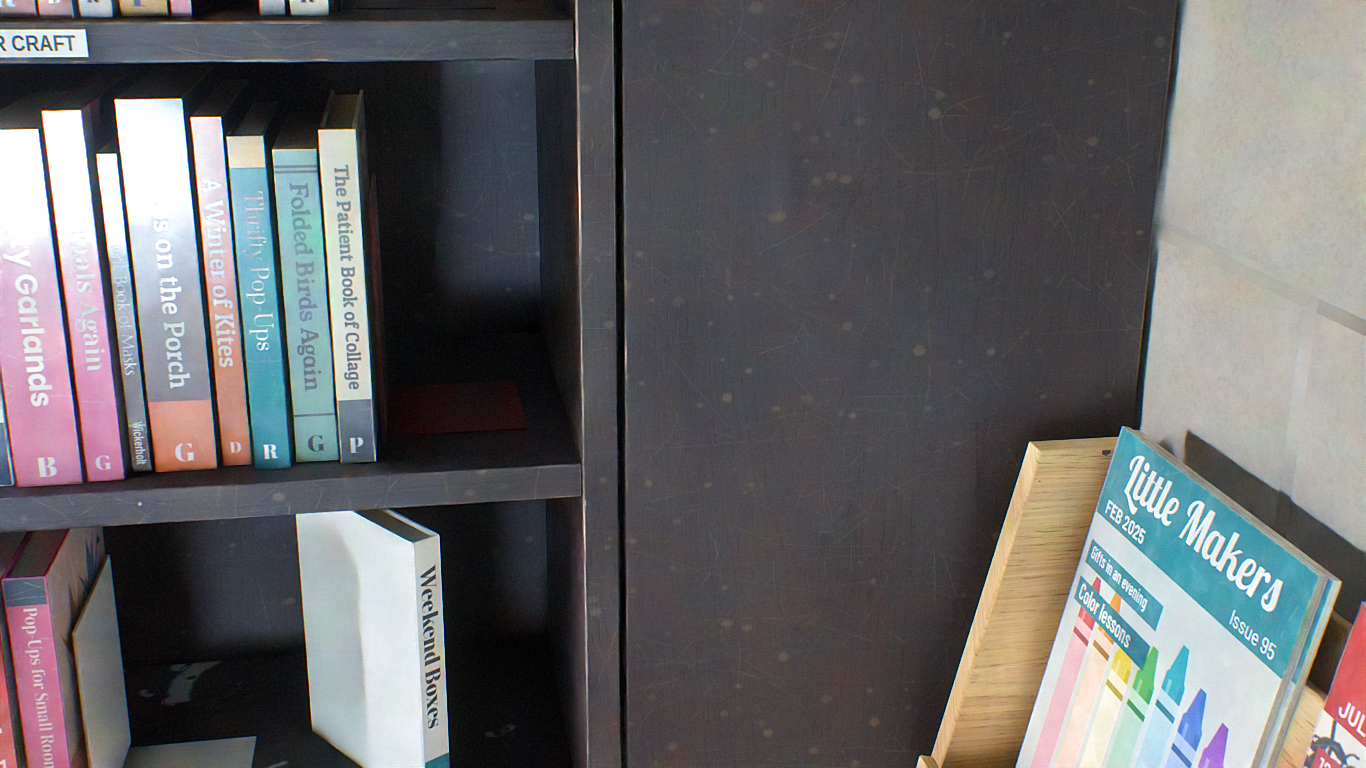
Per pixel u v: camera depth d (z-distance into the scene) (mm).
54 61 819
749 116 891
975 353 962
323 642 1104
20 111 901
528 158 1170
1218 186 888
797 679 1011
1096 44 914
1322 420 798
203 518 909
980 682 982
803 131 899
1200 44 901
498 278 1195
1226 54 873
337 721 1114
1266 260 842
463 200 1171
